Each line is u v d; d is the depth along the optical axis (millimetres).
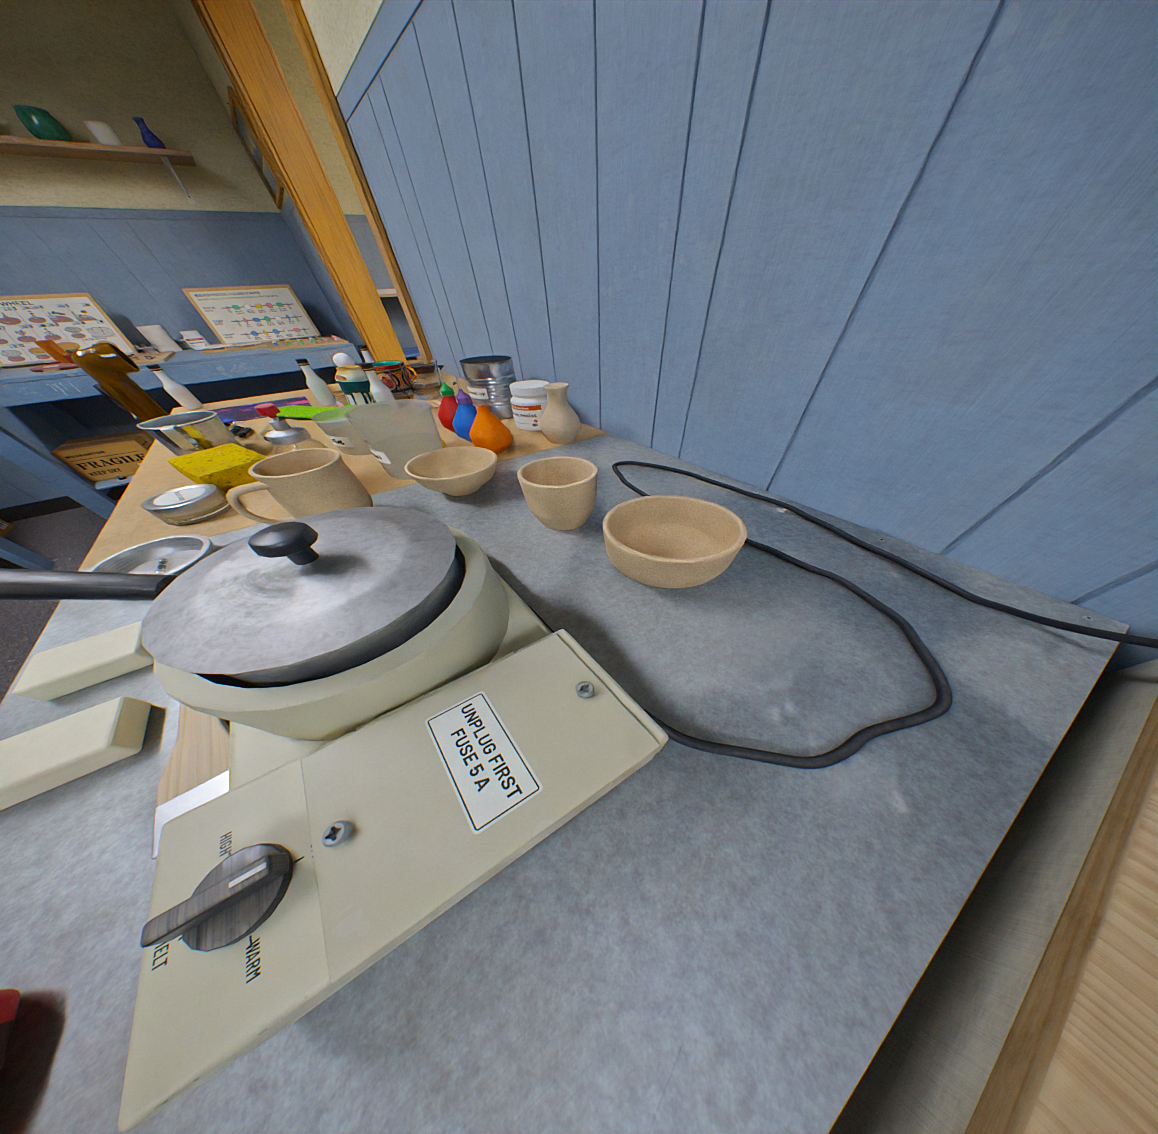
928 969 177
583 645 274
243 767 186
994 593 300
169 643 155
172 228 1665
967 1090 128
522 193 504
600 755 154
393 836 134
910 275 261
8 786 192
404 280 1013
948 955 176
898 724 212
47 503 2052
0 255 1494
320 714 163
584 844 178
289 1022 123
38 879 175
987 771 196
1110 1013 122
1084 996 125
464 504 458
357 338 2005
